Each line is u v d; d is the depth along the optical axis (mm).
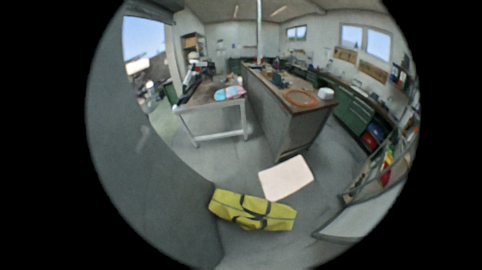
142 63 2250
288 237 313
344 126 1548
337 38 1410
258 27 1526
